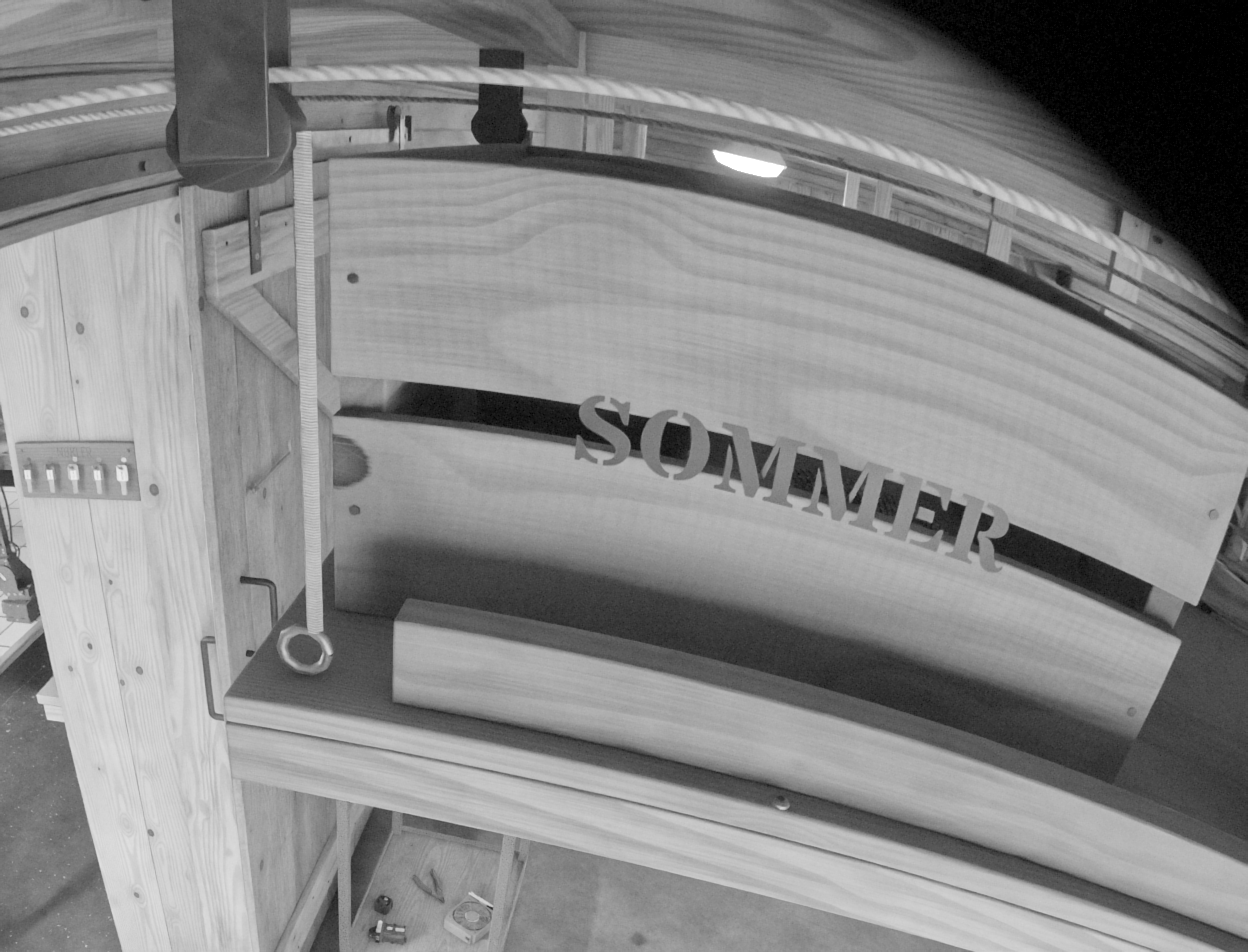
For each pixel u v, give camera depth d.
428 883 2.751
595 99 1.276
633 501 0.311
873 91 0.405
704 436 0.283
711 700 0.299
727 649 0.342
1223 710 0.385
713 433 0.534
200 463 1.415
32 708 3.610
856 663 0.325
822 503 0.285
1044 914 0.295
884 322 0.227
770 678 0.299
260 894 2.223
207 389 1.316
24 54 0.967
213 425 1.375
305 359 0.259
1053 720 0.304
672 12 0.413
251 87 0.186
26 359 1.458
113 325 1.377
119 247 1.207
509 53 0.430
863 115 0.767
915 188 0.410
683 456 0.356
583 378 0.282
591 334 0.269
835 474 0.275
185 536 1.614
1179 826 0.260
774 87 0.787
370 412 0.322
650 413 0.284
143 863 2.427
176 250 1.197
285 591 1.893
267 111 0.192
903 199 3.863
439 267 0.265
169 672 1.863
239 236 1.188
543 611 0.358
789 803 0.311
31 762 3.390
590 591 0.345
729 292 0.241
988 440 0.240
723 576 0.321
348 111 1.484
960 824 0.296
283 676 0.356
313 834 2.541
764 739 0.303
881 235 0.417
